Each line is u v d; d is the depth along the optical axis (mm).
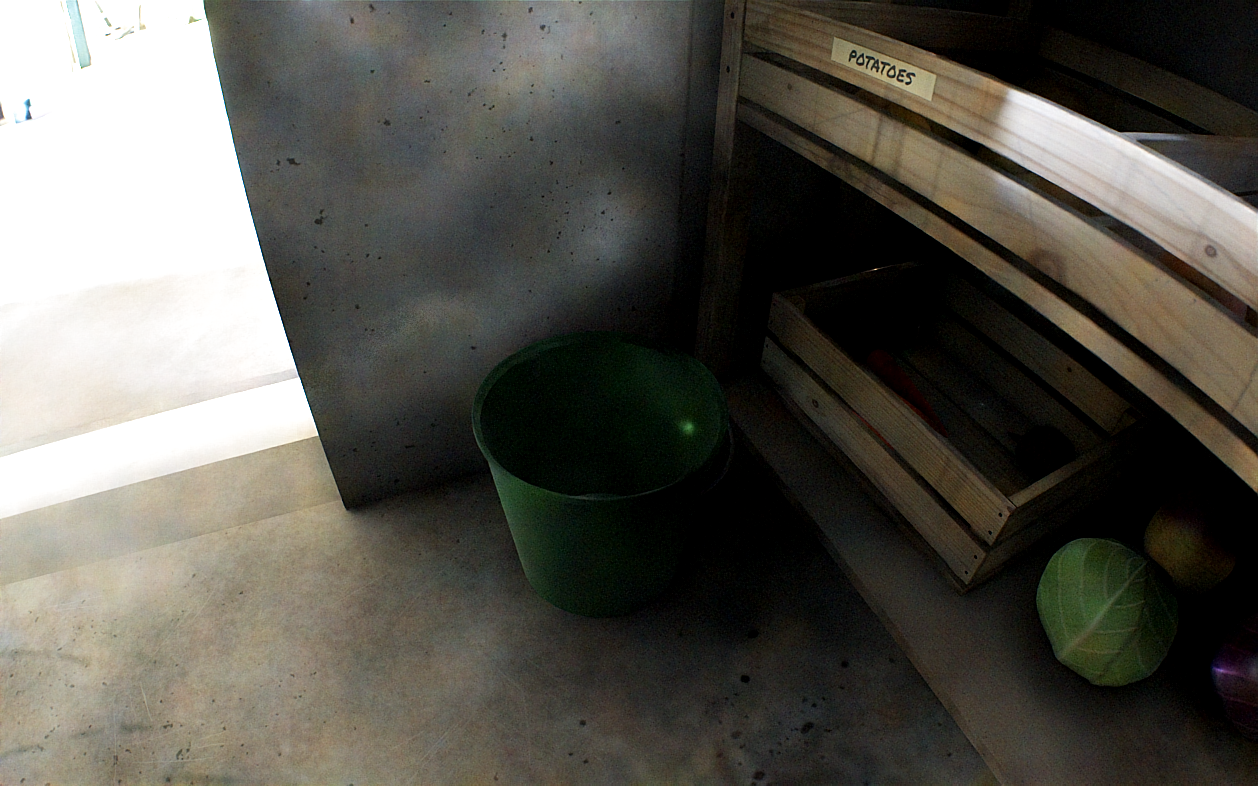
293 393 1083
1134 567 516
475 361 843
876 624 771
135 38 4867
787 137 621
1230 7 514
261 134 581
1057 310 395
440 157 670
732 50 658
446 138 660
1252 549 648
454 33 597
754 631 769
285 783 610
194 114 2503
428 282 752
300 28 538
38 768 571
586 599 749
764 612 789
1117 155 323
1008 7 767
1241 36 515
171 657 709
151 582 789
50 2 3436
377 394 815
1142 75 640
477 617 781
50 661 679
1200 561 575
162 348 1193
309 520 885
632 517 635
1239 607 614
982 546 618
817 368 802
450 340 810
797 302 832
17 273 1473
